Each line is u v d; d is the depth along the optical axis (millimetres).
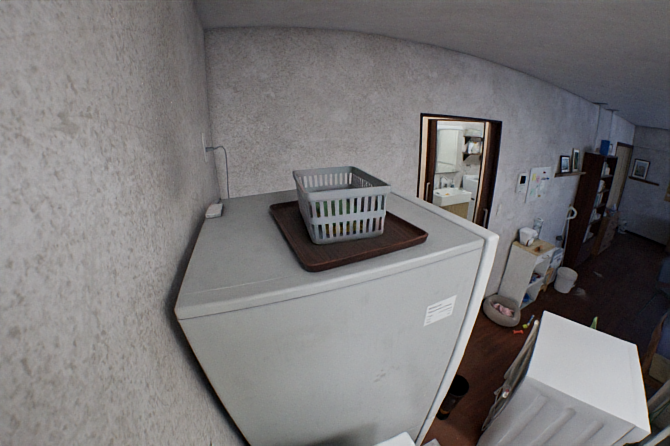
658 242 3323
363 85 1351
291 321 389
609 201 3725
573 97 2132
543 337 1116
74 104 167
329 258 439
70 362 126
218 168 1243
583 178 2663
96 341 166
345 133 1419
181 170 574
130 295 250
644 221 3599
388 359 524
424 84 1474
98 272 195
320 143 1391
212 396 446
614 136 2956
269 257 458
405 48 1346
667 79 893
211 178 1054
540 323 1285
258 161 1307
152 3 337
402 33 1221
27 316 99
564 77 1577
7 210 96
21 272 102
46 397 94
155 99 400
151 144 381
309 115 1314
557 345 1043
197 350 348
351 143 1453
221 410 471
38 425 80
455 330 587
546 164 2272
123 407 170
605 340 977
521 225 2431
